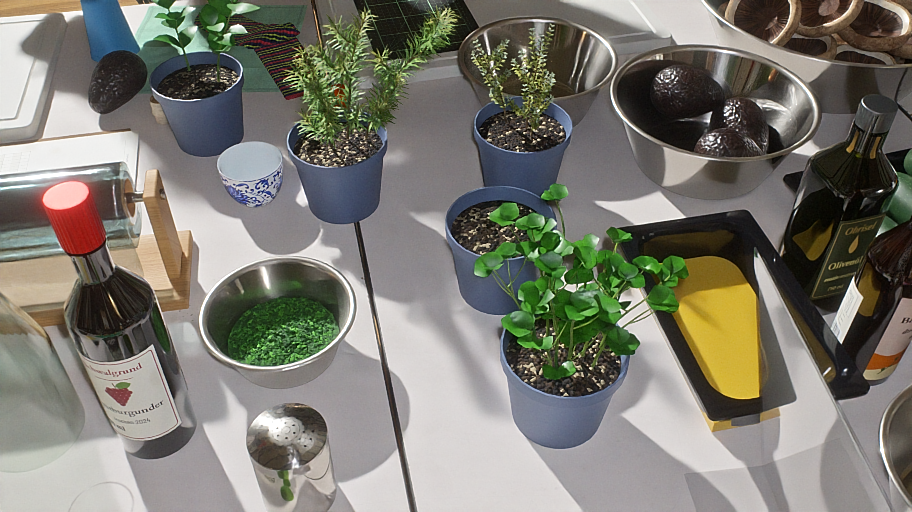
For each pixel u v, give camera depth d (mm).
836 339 864
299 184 1142
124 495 814
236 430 866
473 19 1408
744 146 1053
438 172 1160
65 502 809
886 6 1251
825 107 1230
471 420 874
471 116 1252
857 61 1263
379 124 1025
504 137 1067
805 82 1129
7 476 829
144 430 804
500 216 753
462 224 956
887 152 1189
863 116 818
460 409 883
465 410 882
